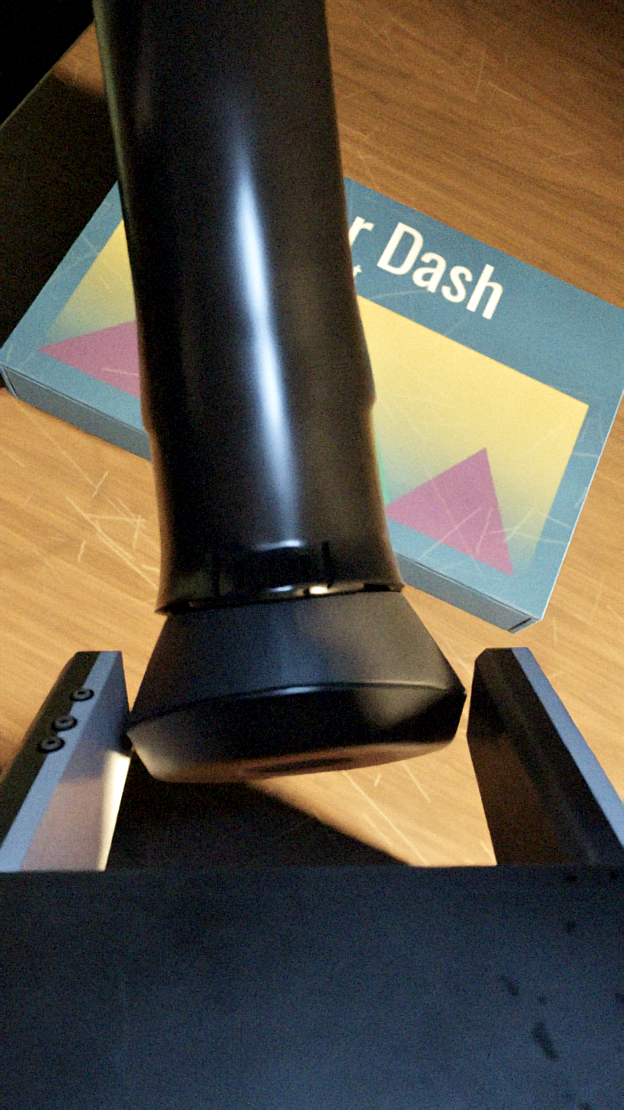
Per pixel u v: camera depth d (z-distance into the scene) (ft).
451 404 0.900
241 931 0.208
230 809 0.876
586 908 0.214
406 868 0.226
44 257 1.039
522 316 0.948
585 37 1.295
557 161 1.211
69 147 1.093
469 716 0.446
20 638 0.897
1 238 1.038
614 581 1.022
